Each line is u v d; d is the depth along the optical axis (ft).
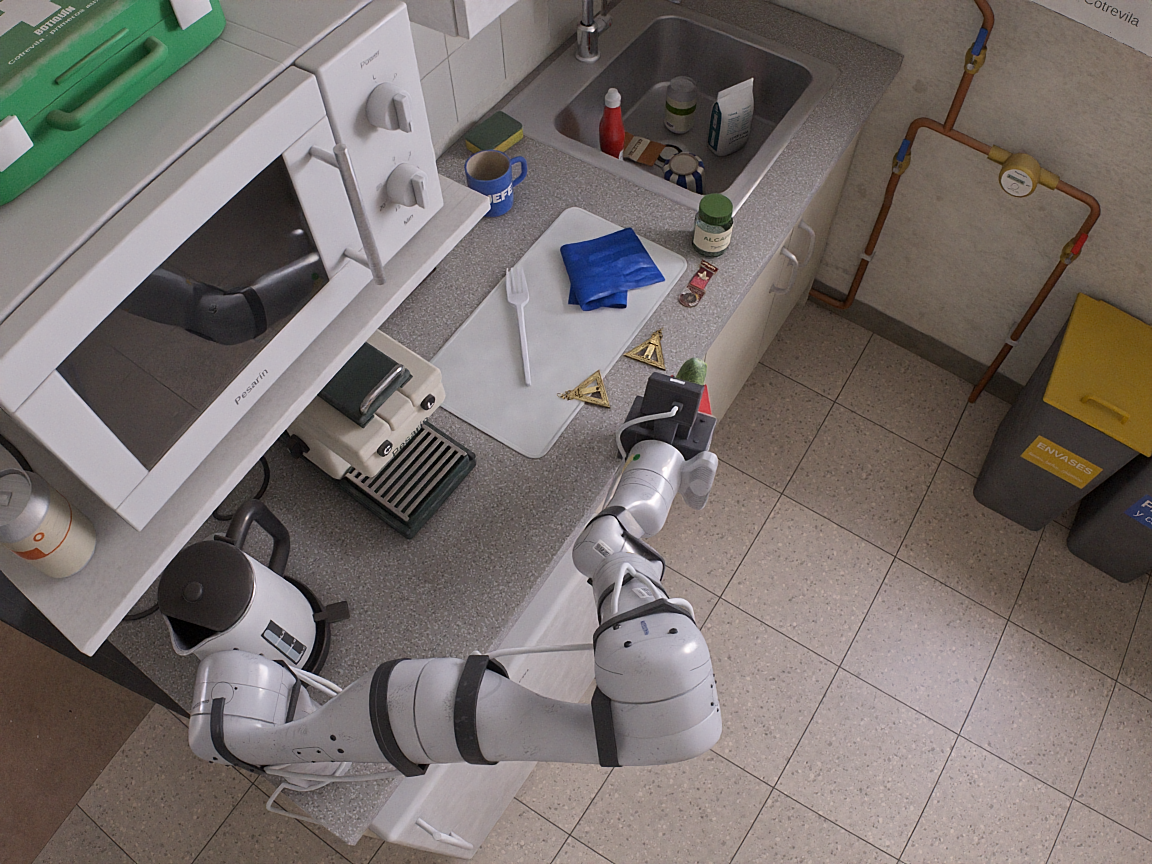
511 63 5.261
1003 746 6.136
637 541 3.115
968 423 7.566
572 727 2.223
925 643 6.577
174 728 6.314
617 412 4.216
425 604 3.748
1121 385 5.689
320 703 3.530
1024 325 6.596
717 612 6.758
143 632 3.681
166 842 5.869
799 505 7.203
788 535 7.070
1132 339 5.889
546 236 4.778
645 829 5.948
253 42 2.190
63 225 1.871
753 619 6.722
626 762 2.113
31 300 1.770
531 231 4.807
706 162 5.844
